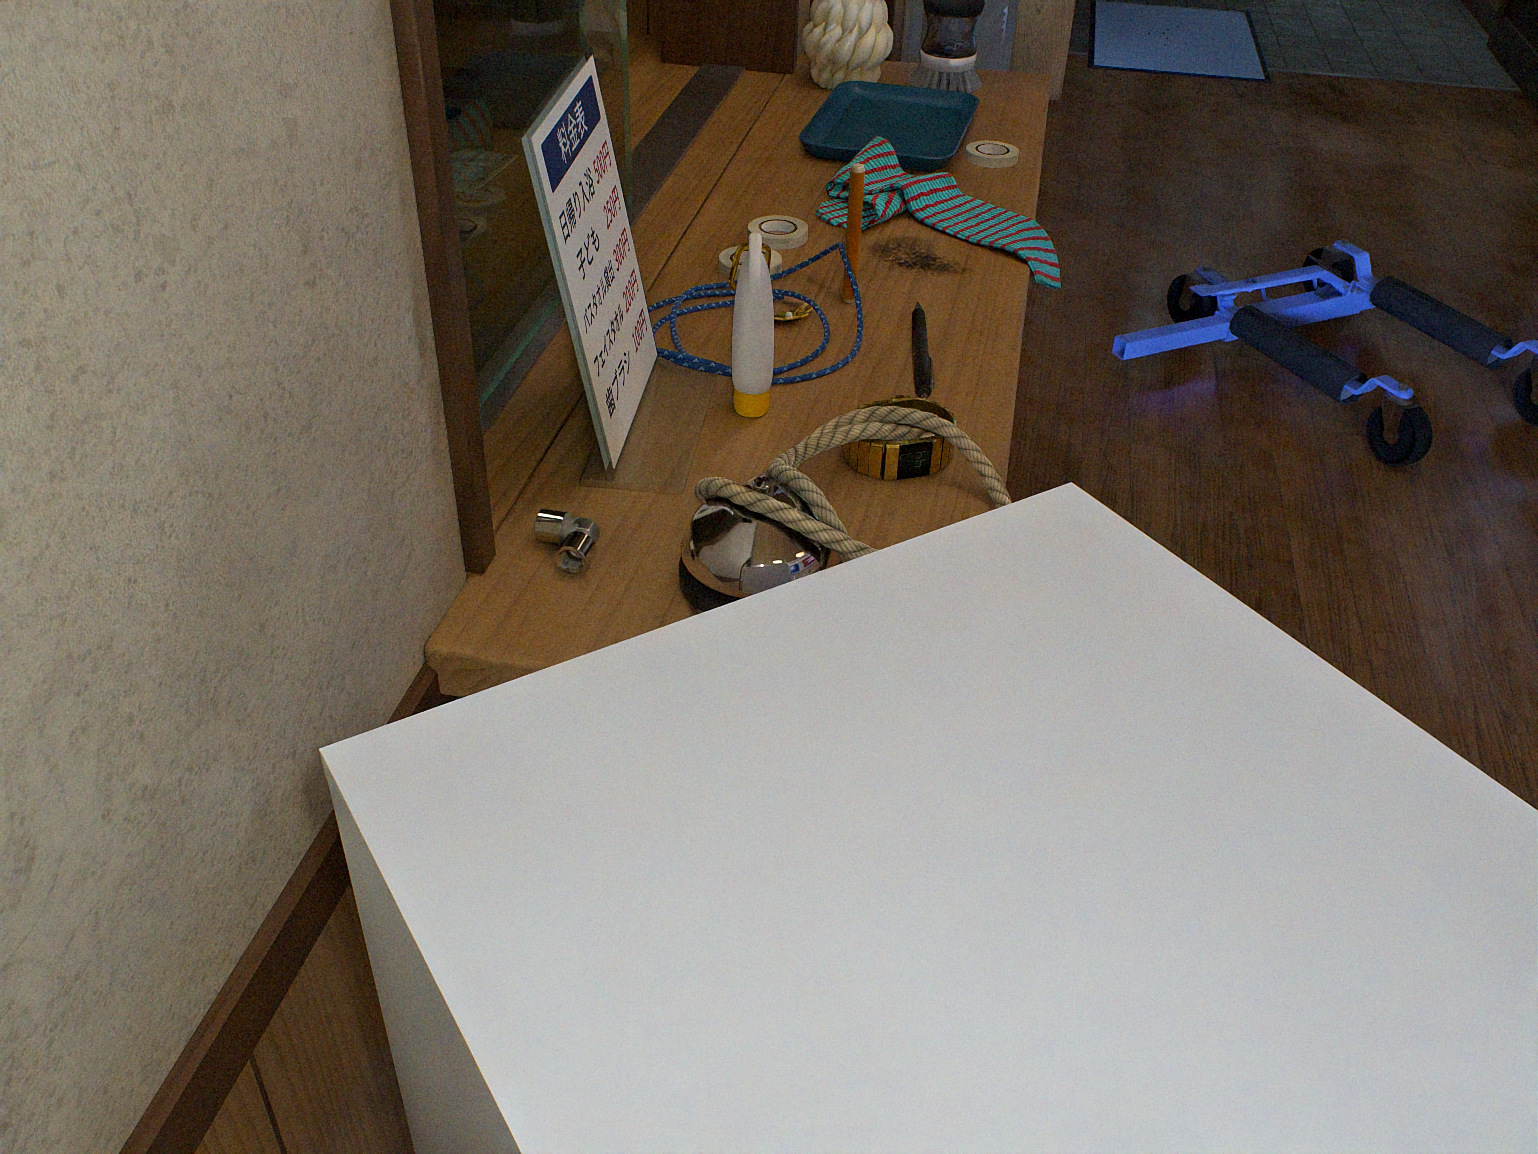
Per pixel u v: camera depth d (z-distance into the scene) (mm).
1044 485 2513
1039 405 2751
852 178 922
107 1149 456
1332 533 2411
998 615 437
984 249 1059
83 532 399
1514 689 2086
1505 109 4356
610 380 776
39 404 373
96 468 401
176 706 460
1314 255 3160
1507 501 2510
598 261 765
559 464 795
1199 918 341
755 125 1275
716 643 422
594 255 758
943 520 759
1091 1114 297
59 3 359
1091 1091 302
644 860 352
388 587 616
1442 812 372
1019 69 4277
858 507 767
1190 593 449
